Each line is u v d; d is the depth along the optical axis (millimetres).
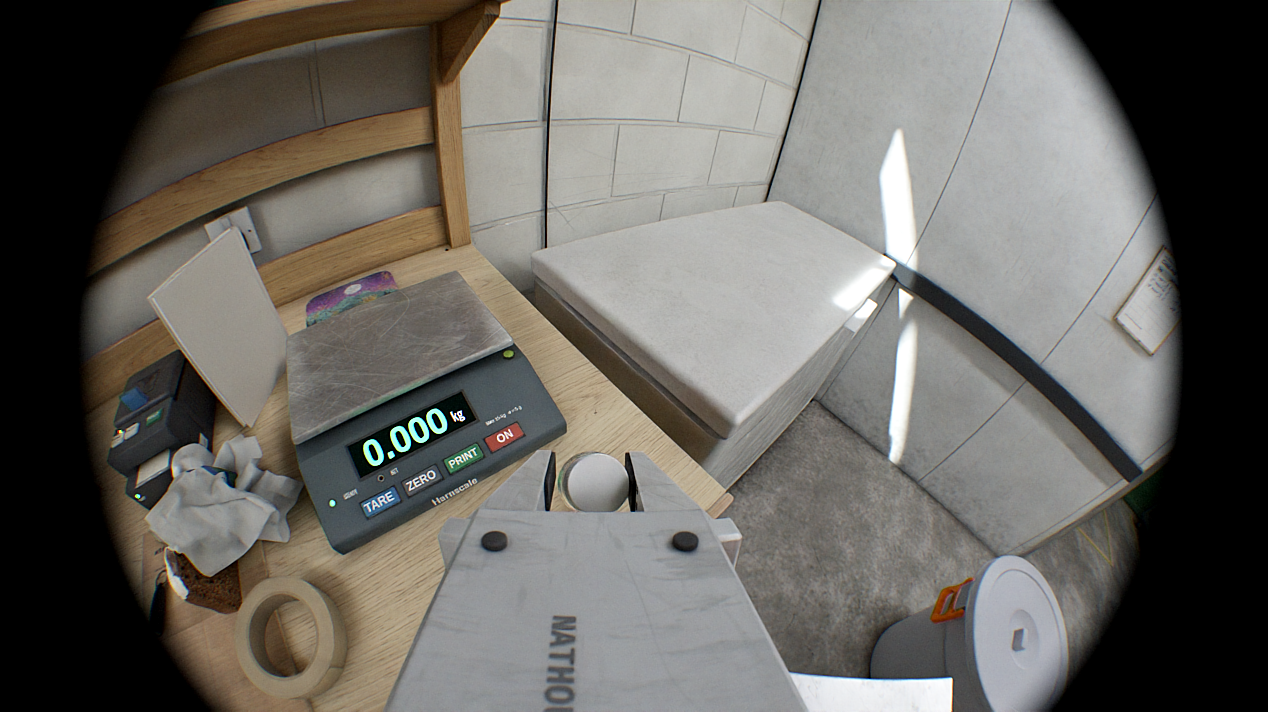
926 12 622
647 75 752
